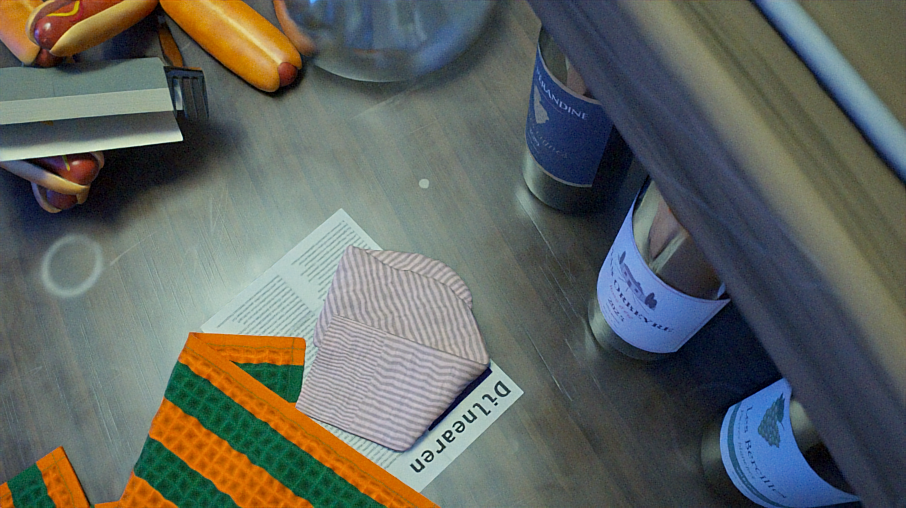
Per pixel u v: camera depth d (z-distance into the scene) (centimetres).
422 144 54.8
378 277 49.4
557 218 52.5
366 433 46.7
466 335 48.8
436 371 46.5
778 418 34.2
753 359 48.7
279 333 49.5
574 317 49.9
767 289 9.5
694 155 9.7
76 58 58.1
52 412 47.4
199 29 55.9
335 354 47.7
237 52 54.8
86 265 51.3
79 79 48.9
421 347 47.2
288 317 49.9
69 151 46.7
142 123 50.9
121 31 54.4
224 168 54.1
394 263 50.9
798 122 8.7
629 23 9.7
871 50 9.1
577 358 48.8
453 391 46.5
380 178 53.7
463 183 53.6
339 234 52.1
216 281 50.9
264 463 45.3
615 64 10.6
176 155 54.6
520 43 58.1
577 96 39.6
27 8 53.2
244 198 53.2
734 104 8.9
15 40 50.6
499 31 58.5
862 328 8.0
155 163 54.3
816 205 8.3
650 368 48.6
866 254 8.1
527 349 49.1
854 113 8.5
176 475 44.9
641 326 41.4
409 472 46.1
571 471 46.1
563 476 46.0
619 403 47.7
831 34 9.2
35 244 51.9
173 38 58.6
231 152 54.6
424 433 47.0
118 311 50.1
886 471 8.6
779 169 8.5
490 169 54.0
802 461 32.5
